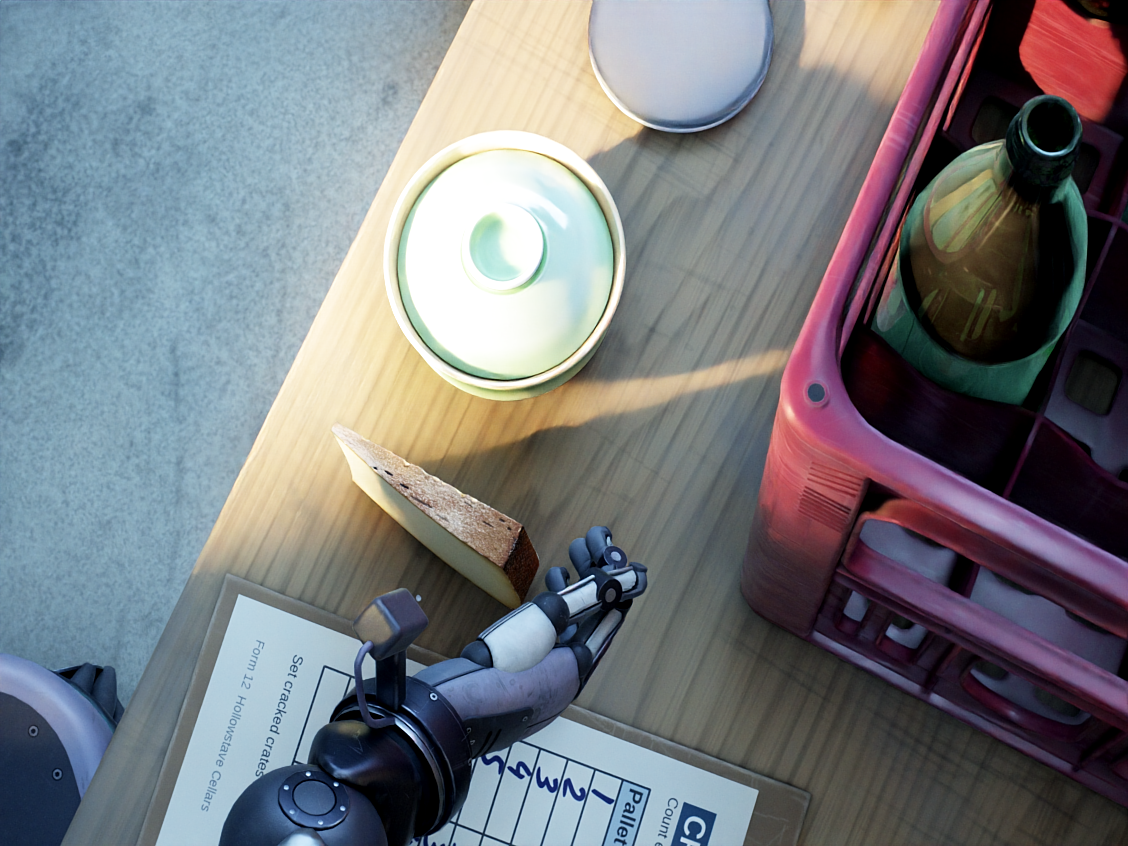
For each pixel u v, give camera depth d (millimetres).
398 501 1181
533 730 1094
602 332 1203
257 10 2184
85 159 2157
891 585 1059
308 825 964
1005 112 1303
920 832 1221
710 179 1298
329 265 2130
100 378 2113
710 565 1253
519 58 1315
